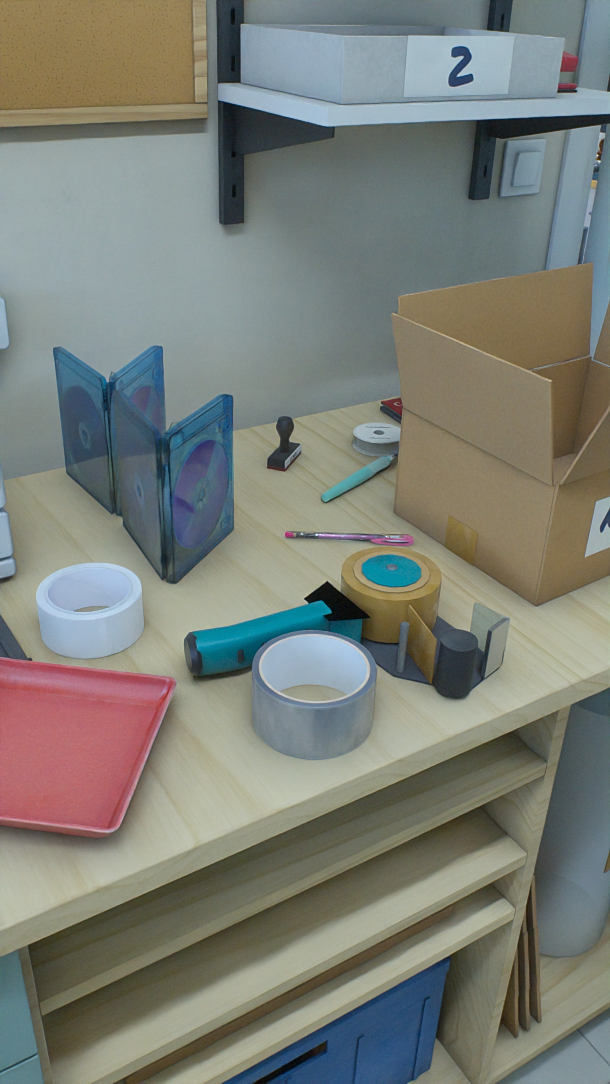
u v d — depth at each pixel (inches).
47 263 46.04
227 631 34.50
